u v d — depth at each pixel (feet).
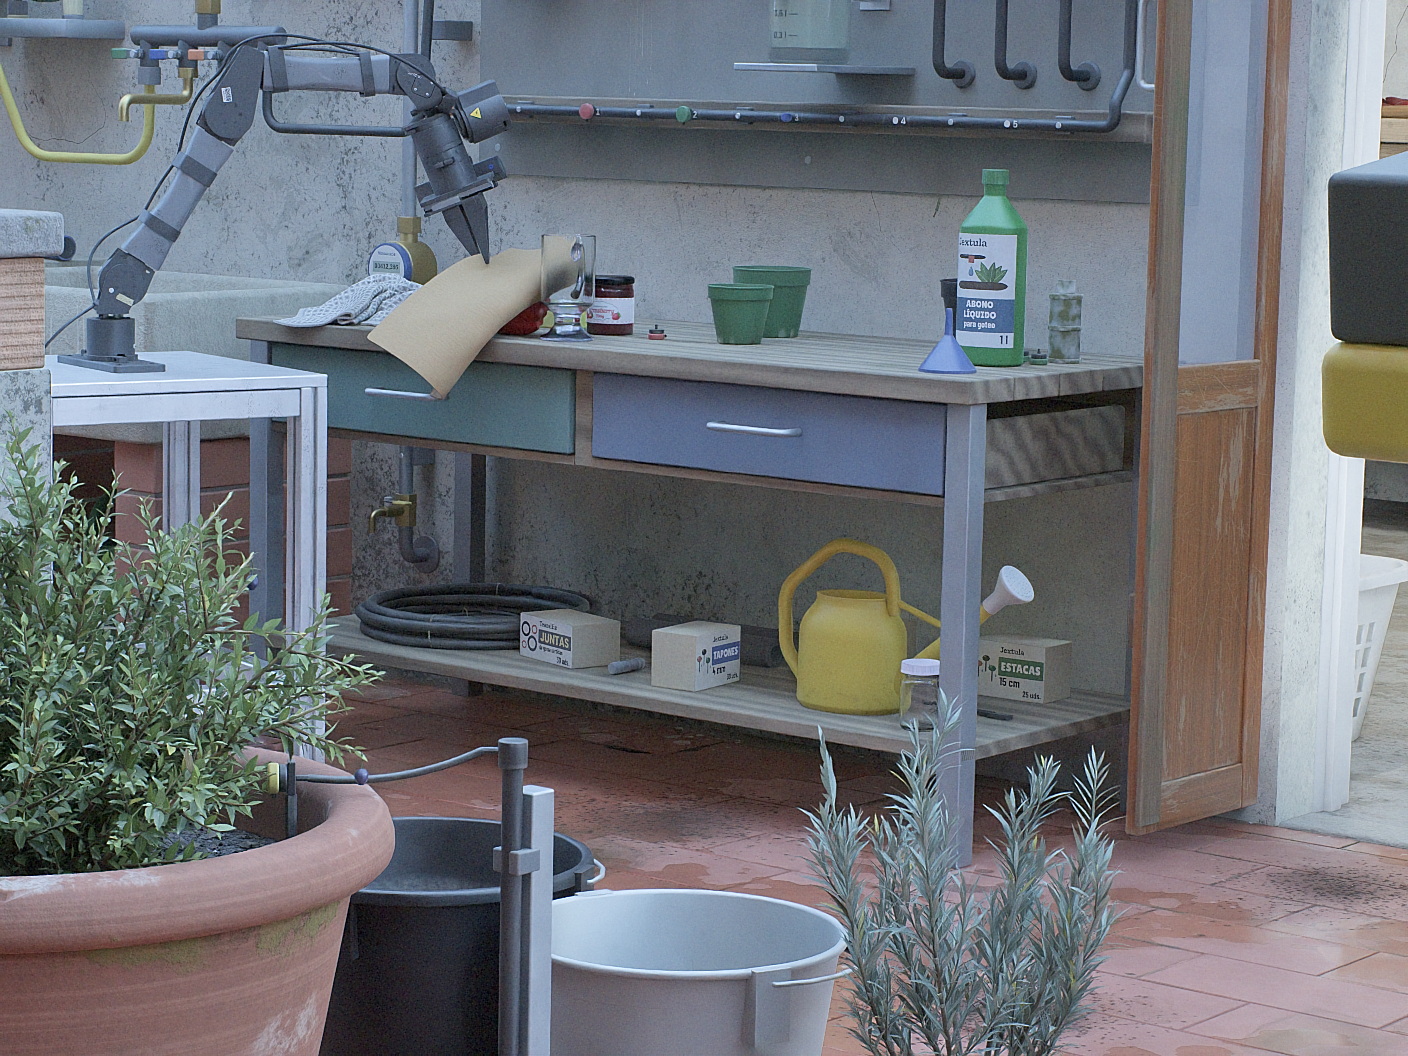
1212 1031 11.399
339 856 7.774
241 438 16.921
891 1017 8.744
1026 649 14.663
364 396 15.530
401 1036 9.478
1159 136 13.477
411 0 17.092
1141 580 13.711
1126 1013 11.604
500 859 8.324
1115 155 14.776
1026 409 14.894
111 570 8.580
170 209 14.872
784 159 15.899
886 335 15.668
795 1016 8.970
